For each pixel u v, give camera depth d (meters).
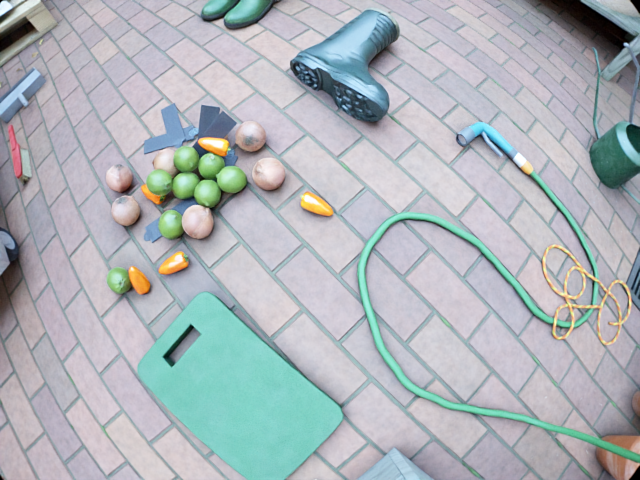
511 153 0.819
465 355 0.695
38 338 0.696
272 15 1.018
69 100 0.942
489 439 0.629
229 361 0.666
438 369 0.688
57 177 0.843
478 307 0.726
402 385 0.680
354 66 0.808
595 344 0.679
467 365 0.688
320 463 0.629
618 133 0.699
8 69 1.049
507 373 0.677
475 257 0.762
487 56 0.972
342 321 0.723
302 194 0.810
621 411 0.618
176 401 0.635
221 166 0.780
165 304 0.734
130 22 1.064
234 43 0.975
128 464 0.609
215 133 0.778
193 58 0.960
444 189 0.814
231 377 0.656
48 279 0.750
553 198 0.791
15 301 0.725
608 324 0.693
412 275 0.751
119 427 0.639
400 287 0.743
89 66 0.993
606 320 0.697
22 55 1.074
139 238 0.781
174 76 0.938
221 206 0.807
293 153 0.844
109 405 0.656
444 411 0.658
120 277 0.691
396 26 0.868
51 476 0.582
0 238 0.619
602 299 0.718
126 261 0.764
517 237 0.775
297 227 0.787
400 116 0.878
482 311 0.723
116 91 0.935
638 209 0.801
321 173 0.827
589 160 0.851
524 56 0.984
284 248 0.772
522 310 0.720
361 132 0.864
